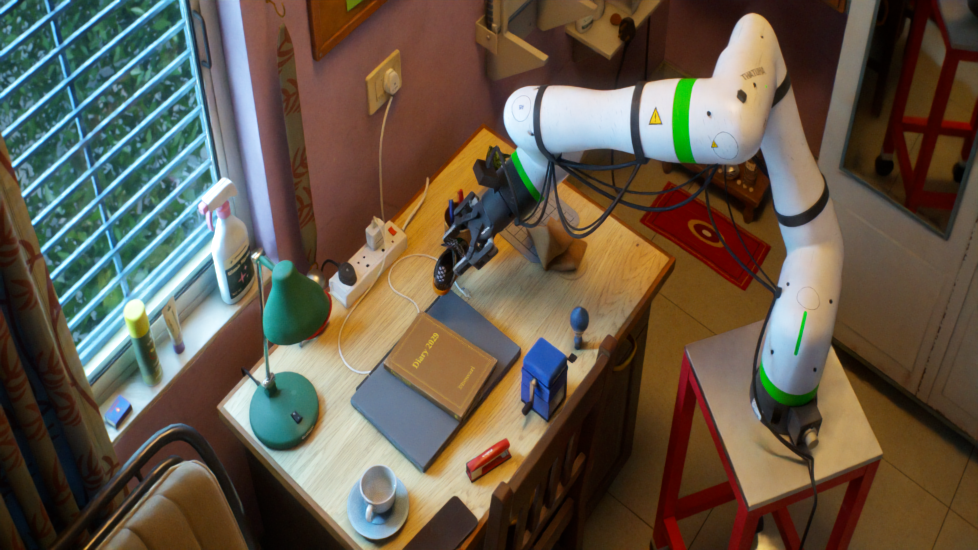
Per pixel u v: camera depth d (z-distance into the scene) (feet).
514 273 8.068
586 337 7.717
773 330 6.787
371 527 6.791
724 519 9.449
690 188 11.849
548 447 6.461
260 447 7.175
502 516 6.263
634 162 6.514
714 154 6.140
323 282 7.499
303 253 8.056
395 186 8.784
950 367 9.274
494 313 7.847
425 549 6.708
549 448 6.494
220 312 7.618
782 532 8.626
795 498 6.951
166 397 7.292
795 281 6.796
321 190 7.953
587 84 11.102
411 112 8.573
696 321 10.763
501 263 8.125
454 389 7.295
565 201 8.497
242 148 7.390
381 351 7.650
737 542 7.084
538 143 6.744
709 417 7.294
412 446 7.104
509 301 7.912
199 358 7.452
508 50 8.963
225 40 6.835
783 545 9.280
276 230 7.672
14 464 5.686
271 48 6.900
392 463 7.111
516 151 7.252
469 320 7.718
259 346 8.014
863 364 10.426
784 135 6.650
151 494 6.098
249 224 7.828
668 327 10.721
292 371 7.546
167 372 7.307
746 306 10.871
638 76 12.151
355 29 7.569
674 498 8.533
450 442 7.207
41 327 5.444
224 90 7.073
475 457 7.028
